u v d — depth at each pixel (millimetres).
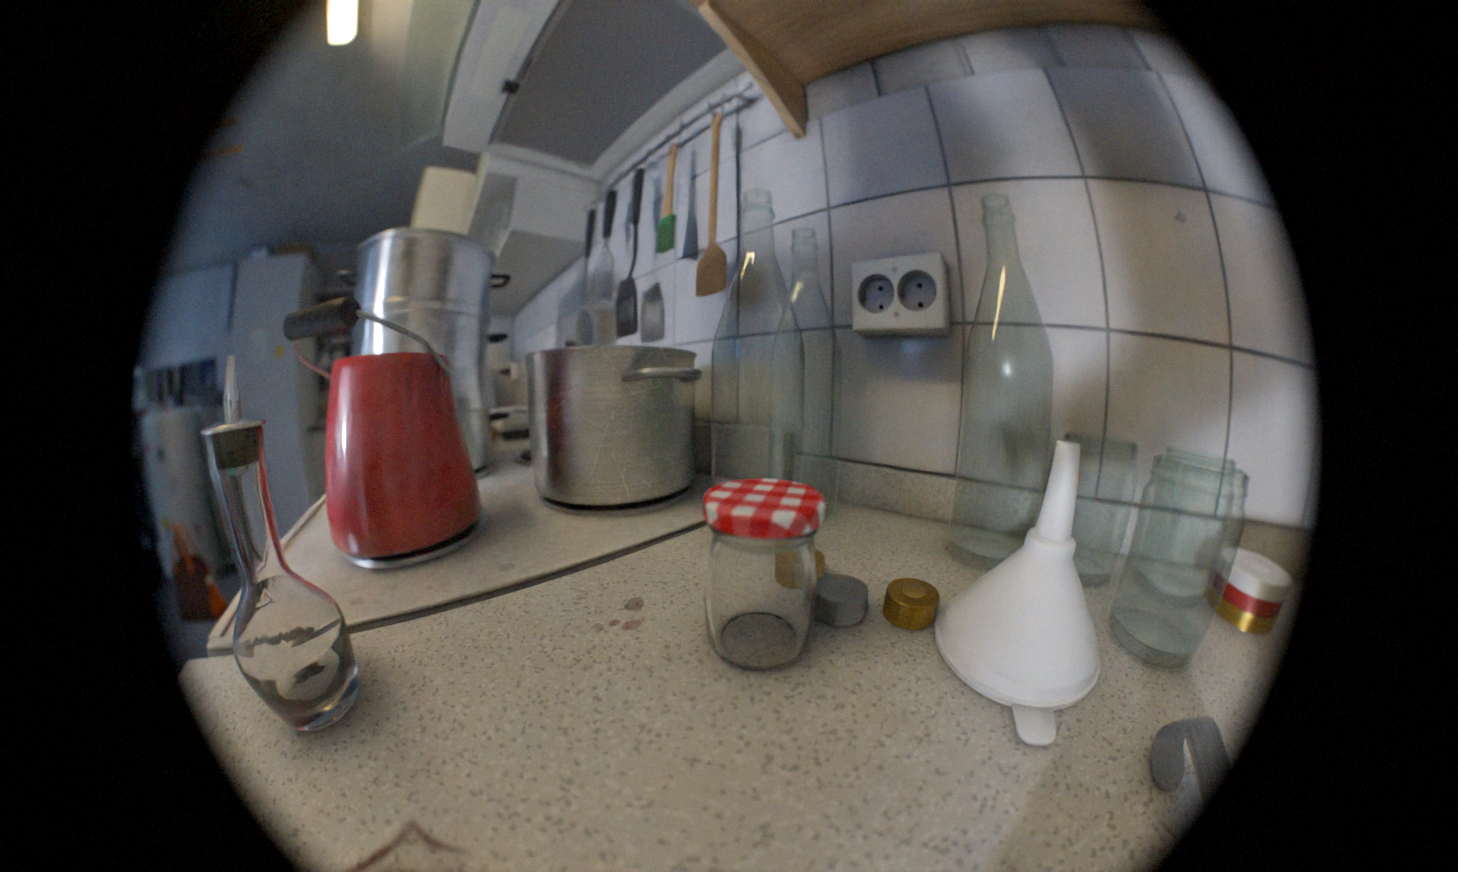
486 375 479
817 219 367
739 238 454
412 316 326
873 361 349
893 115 270
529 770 76
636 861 53
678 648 156
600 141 572
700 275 427
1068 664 83
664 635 165
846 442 382
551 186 650
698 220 507
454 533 223
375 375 170
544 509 342
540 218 652
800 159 366
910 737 93
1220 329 81
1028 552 121
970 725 90
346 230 1285
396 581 165
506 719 96
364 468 163
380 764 50
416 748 65
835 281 366
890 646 149
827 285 374
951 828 51
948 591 189
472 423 436
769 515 126
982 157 220
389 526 173
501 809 58
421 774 56
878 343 342
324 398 1510
